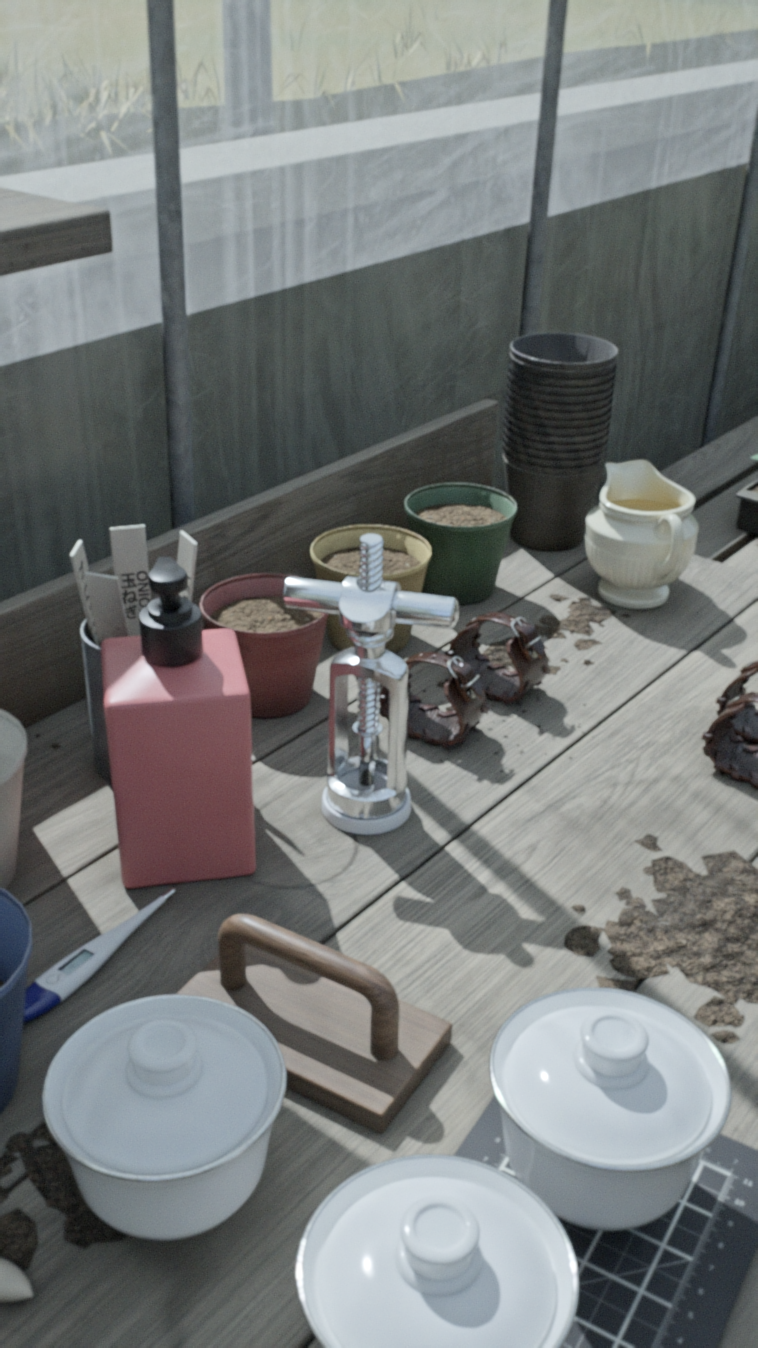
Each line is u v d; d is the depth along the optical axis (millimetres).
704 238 1834
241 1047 566
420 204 1325
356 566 1004
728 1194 589
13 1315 537
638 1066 543
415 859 798
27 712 917
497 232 1444
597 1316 537
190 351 1145
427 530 1052
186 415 1024
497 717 939
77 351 1050
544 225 1326
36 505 1069
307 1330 534
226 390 1196
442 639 1037
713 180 1798
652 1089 540
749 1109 636
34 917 747
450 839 818
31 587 1093
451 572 1066
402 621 761
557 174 1498
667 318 1826
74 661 936
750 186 1674
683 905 764
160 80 901
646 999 592
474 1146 609
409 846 809
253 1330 534
